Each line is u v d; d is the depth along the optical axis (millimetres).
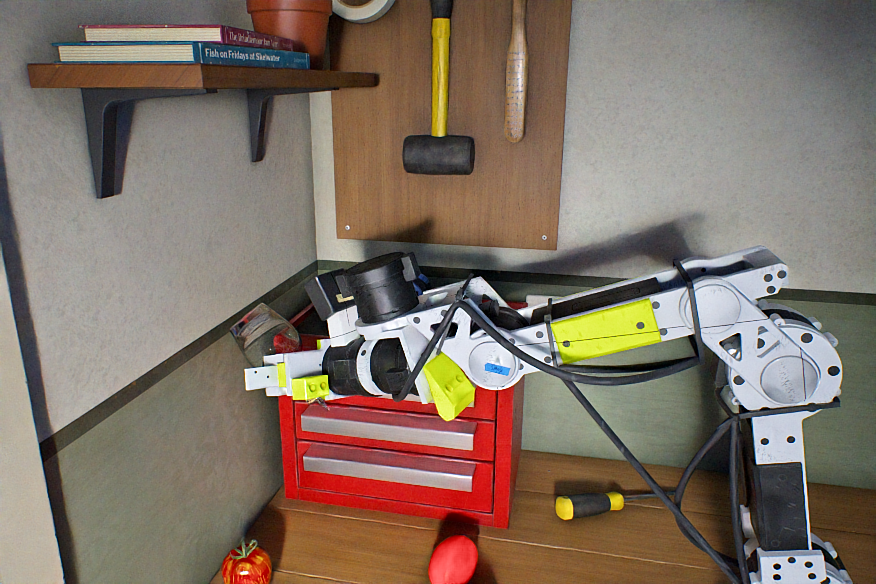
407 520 960
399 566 869
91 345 605
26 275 527
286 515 970
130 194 644
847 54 884
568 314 573
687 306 525
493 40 957
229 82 521
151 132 670
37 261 537
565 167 1002
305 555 888
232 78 525
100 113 571
